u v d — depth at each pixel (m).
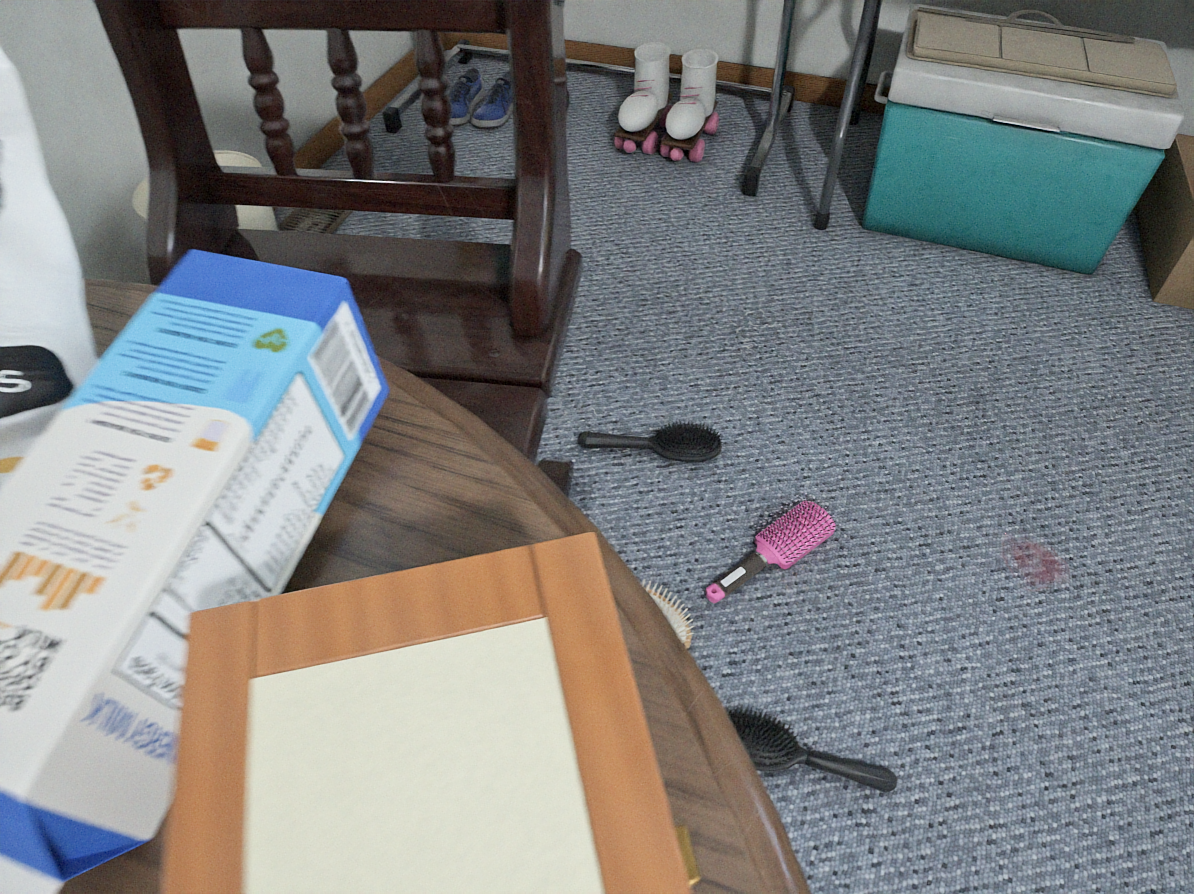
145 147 0.867
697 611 1.187
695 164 1.958
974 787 1.013
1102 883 0.933
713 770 0.312
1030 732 1.055
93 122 1.384
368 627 0.249
